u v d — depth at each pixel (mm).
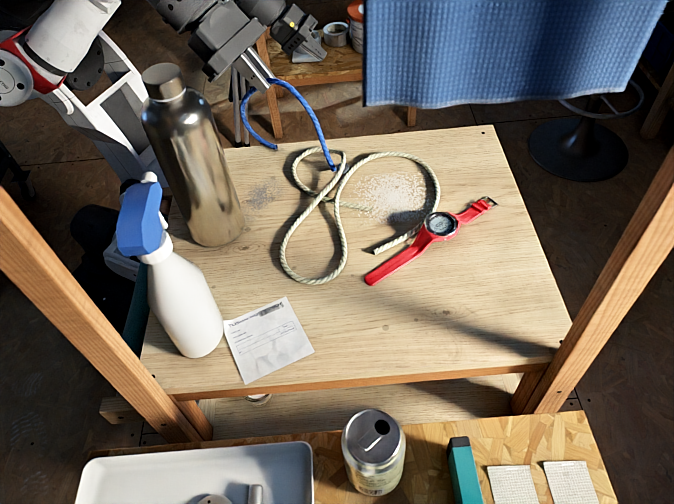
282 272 724
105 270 1617
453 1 321
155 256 518
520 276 692
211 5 721
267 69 774
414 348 636
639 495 1289
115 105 1078
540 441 614
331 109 2375
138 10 3128
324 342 650
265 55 1961
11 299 1809
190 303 570
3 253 383
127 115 1106
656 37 2040
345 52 2115
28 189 2081
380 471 508
